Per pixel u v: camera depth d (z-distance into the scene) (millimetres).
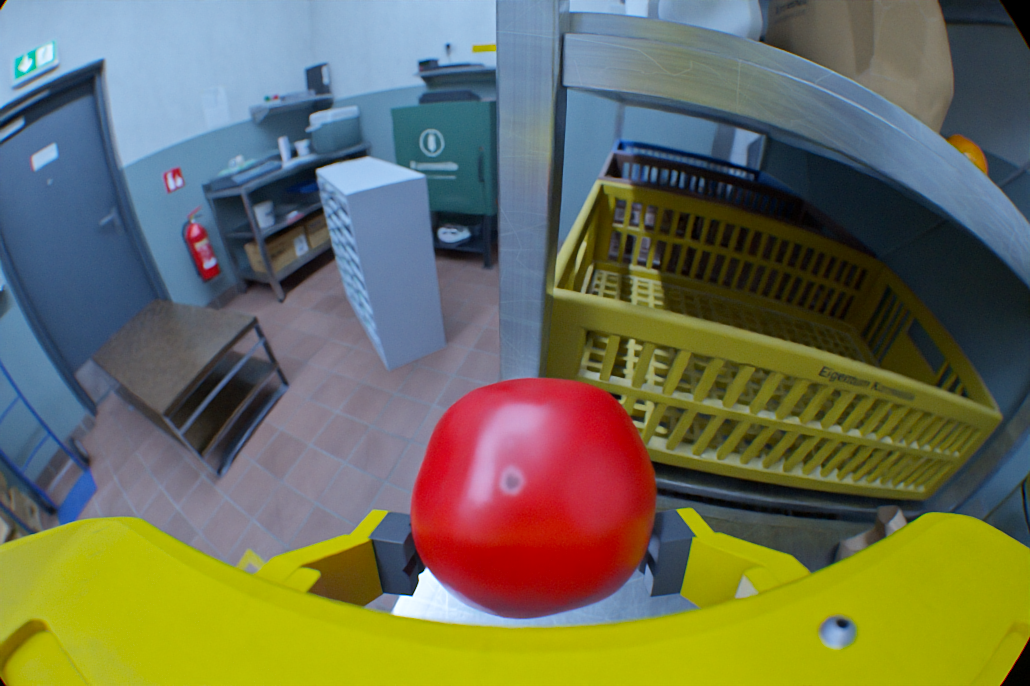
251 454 1246
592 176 2247
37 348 755
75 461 873
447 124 1887
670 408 369
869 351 411
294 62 2040
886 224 383
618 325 243
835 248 417
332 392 1555
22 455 585
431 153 2042
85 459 936
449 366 1700
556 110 136
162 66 1041
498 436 63
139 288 1598
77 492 823
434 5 1730
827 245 422
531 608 57
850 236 486
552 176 156
